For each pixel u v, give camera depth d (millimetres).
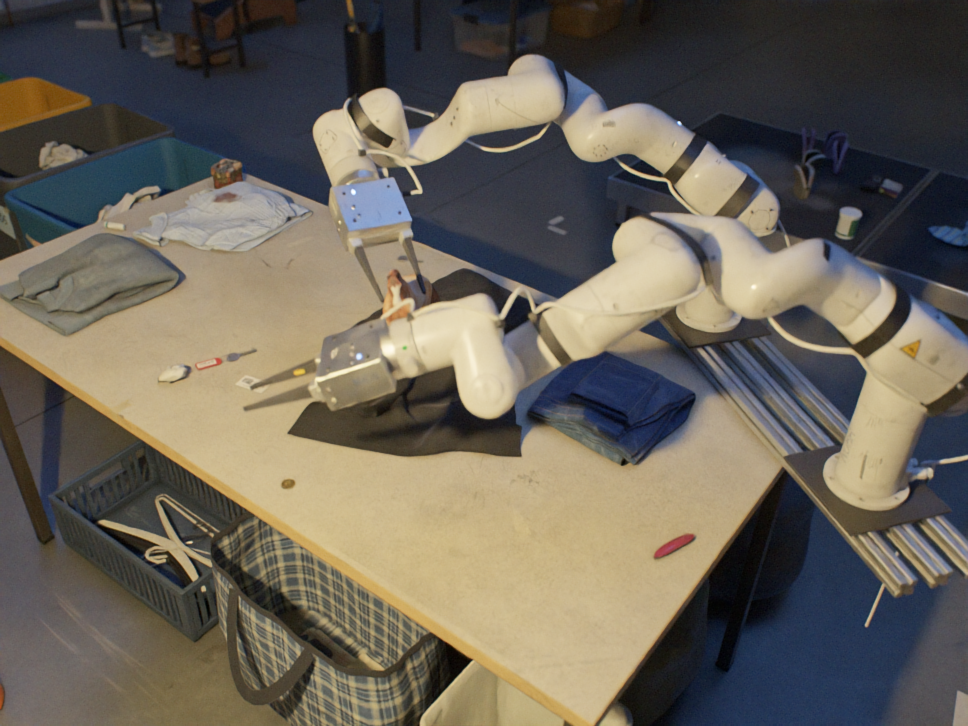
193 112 4720
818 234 3297
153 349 1711
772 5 6823
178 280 1917
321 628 2099
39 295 1806
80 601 2143
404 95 5010
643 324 1112
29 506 2206
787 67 5605
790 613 2171
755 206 1527
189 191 2267
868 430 1314
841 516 1348
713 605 2184
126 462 2345
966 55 5921
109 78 5112
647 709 1778
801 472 1424
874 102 5129
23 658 2011
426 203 3921
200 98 4890
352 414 1565
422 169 4210
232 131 4524
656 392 1582
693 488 1441
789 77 5447
